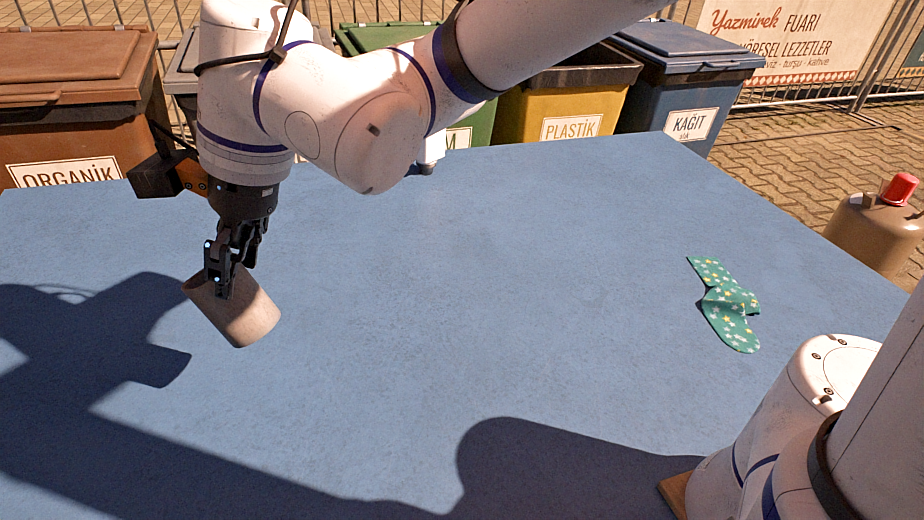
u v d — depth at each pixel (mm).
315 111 426
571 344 928
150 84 1618
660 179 1478
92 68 1397
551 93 1878
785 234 1280
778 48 3558
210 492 672
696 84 2036
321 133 427
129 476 682
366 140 414
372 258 1094
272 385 814
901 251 1962
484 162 1492
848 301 1081
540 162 1516
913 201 3049
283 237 1133
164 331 890
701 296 1063
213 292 629
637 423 801
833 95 4619
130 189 1251
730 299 1048
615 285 1073
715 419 817
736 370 904
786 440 487
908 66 4105
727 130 3770
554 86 1839
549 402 822
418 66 490
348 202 1268
